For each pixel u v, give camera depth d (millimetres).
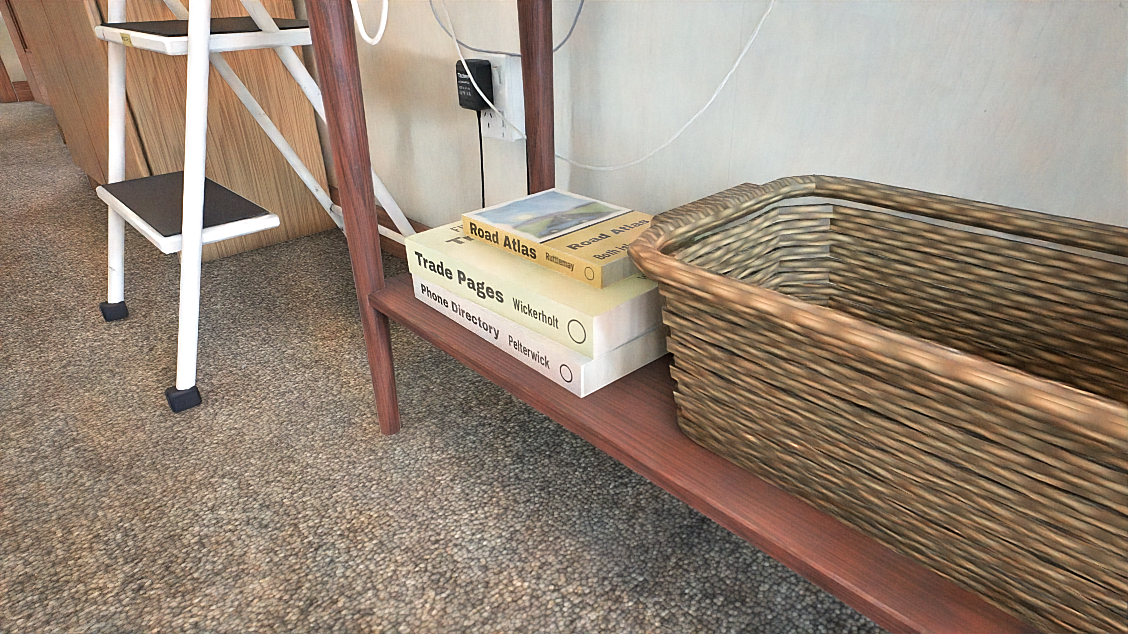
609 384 582
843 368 376
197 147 830
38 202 1816
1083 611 338
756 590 631
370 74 1270
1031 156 545
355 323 1139
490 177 1095
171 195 1026
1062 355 492
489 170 1091
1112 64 492
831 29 625
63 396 962
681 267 424
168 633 609
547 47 810
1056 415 290
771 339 407
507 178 1062
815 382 395
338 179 707
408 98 1199
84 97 1437
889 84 604
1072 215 538
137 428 888
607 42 824
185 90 1285
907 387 353
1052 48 514
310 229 1536
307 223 1526
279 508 746
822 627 595
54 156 2290
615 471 784
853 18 609
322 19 631
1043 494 324
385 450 831
